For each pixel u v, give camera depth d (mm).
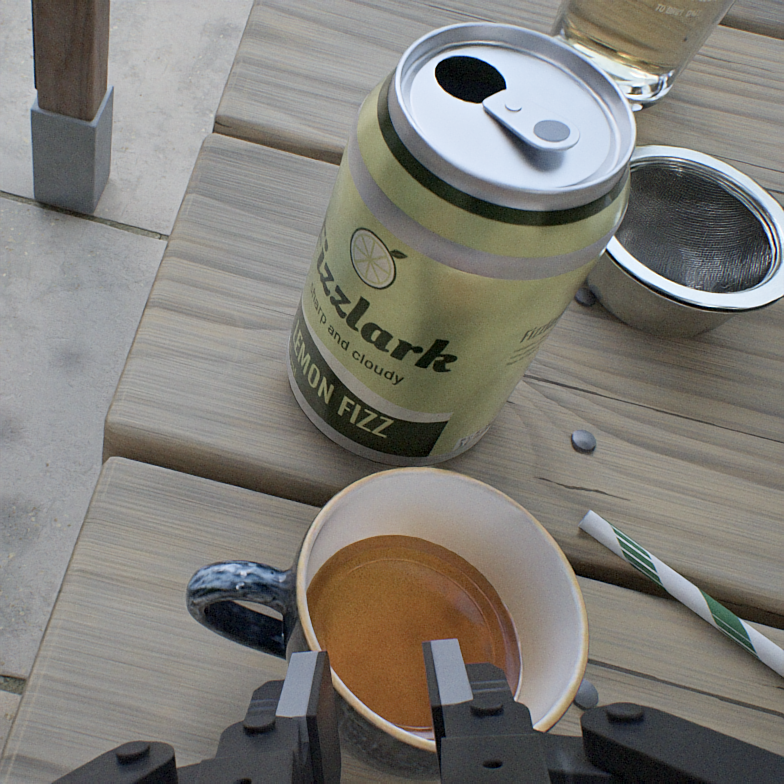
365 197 230
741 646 288
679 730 138
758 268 345
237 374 313
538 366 335
